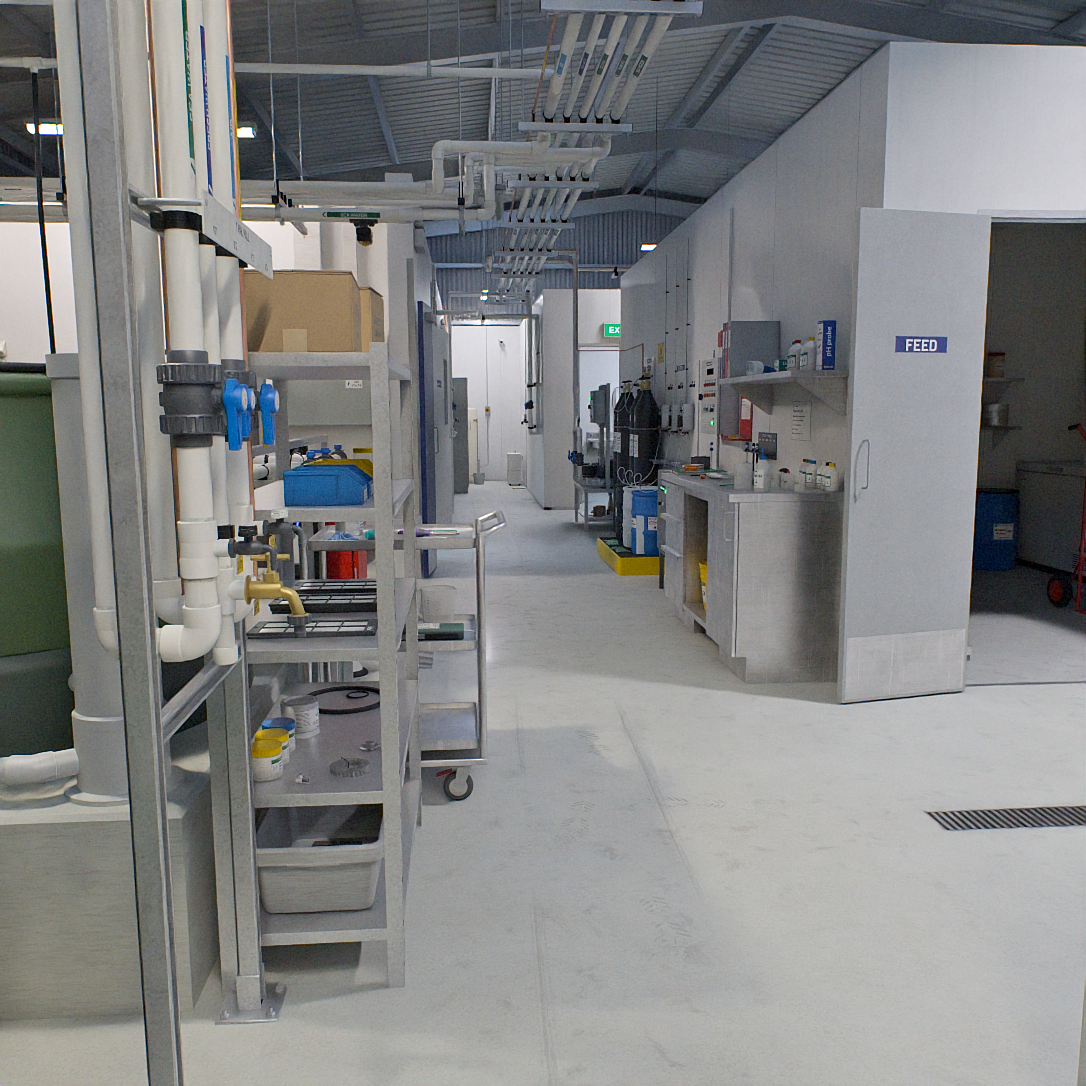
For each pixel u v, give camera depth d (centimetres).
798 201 522.4
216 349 159.6
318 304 201.5
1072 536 729.4
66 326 751.8
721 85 1187.2
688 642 543.1
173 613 176.1
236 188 180.2
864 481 414.3
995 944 235.4
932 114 413.5
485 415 1786.0
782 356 552.8
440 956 231.4
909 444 418.3
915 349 412.9
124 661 141.5
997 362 772.8
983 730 392.0
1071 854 282.7
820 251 491.4
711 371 652.1
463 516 1200.1
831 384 459.3
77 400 199.2
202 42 153.3
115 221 133.2
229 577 164.6
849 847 287.9
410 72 492.3
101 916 206.3
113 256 133.8
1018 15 929.4
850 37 1028.5
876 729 393.9
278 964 228.4
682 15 381.1
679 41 1051.4
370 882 223.7
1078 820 306.1
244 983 209.2
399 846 214.6
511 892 262.0
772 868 275.0
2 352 745.2
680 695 442.2
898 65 409.5
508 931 242.4
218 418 148.2
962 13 942.0
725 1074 189.8
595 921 246.9
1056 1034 201.4
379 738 247.3
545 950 233.8
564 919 248.0
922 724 399.8
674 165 1595.5
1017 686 453.8
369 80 981.2
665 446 876.2
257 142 1186.0
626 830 300.4
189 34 152.1
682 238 800.1
